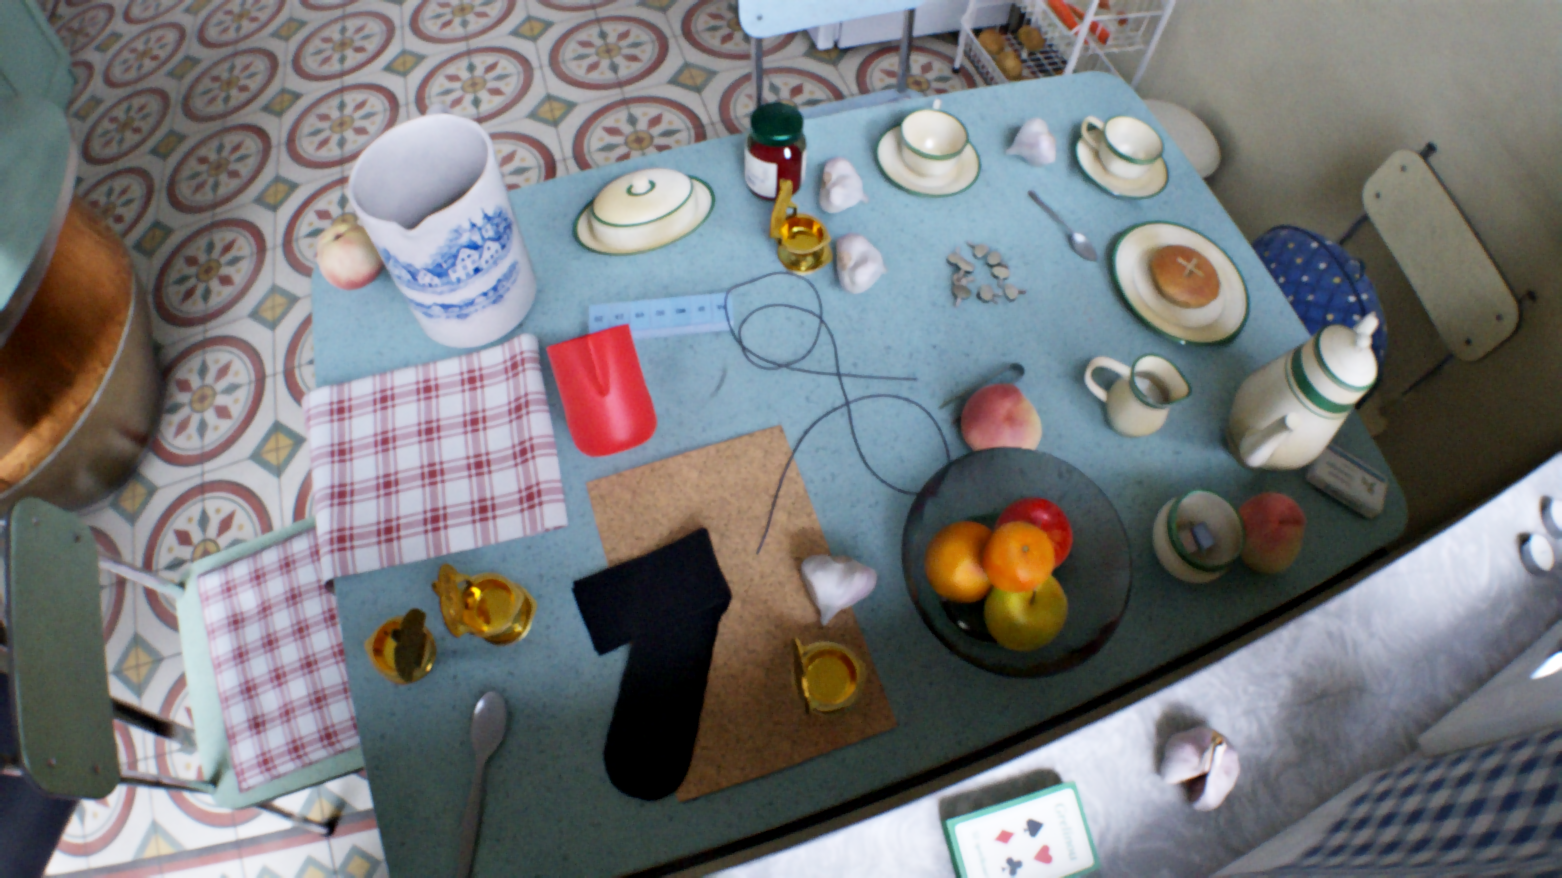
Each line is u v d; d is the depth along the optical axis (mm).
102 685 780
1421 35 1135
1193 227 1048
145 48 2284
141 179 1995
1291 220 1597
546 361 902
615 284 953
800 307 946
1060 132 1112
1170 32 1757
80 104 2157
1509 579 606
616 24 2309
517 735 722
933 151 1057
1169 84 1827
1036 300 973
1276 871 356
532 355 886
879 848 505
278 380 1720
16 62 1814
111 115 2126
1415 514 1455
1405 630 583
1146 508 858
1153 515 855
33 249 1036
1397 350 1412
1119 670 777
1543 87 944
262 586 1034
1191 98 1772
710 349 919
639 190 942
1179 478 876
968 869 482
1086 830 495
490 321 872
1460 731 454
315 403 849
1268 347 966
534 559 800
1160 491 868
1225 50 1612
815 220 966
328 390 858
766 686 754
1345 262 1105
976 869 483
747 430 876
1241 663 569
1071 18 1776
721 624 778
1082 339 952
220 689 966
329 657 998
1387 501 875
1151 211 1055
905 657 776
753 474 849
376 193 786
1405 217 1167
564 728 729
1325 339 731
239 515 1569
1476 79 1061
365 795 1344
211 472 1608
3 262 1023
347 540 785
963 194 1044
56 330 1175
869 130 1088
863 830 510
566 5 2349
